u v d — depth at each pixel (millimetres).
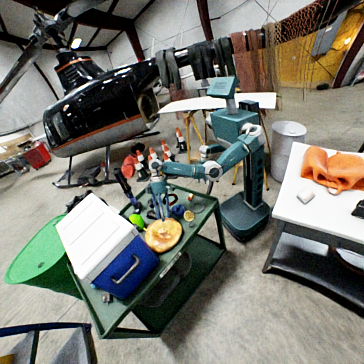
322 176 758
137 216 967
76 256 527
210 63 2241
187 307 1176
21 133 8851
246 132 901
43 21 2179
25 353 762
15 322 1342
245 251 1490
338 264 885
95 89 2423
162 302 1087
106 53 12170
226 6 5812
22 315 1371
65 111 2646
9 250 2268
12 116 8538
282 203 741
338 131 2610
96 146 3264
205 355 859
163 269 719
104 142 3146
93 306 616
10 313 1425
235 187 2234
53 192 3741
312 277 878
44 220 2773
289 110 4021
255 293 1118
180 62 2352
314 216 613
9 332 752
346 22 4461
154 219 1037
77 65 2388
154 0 7293
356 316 846
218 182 2405
